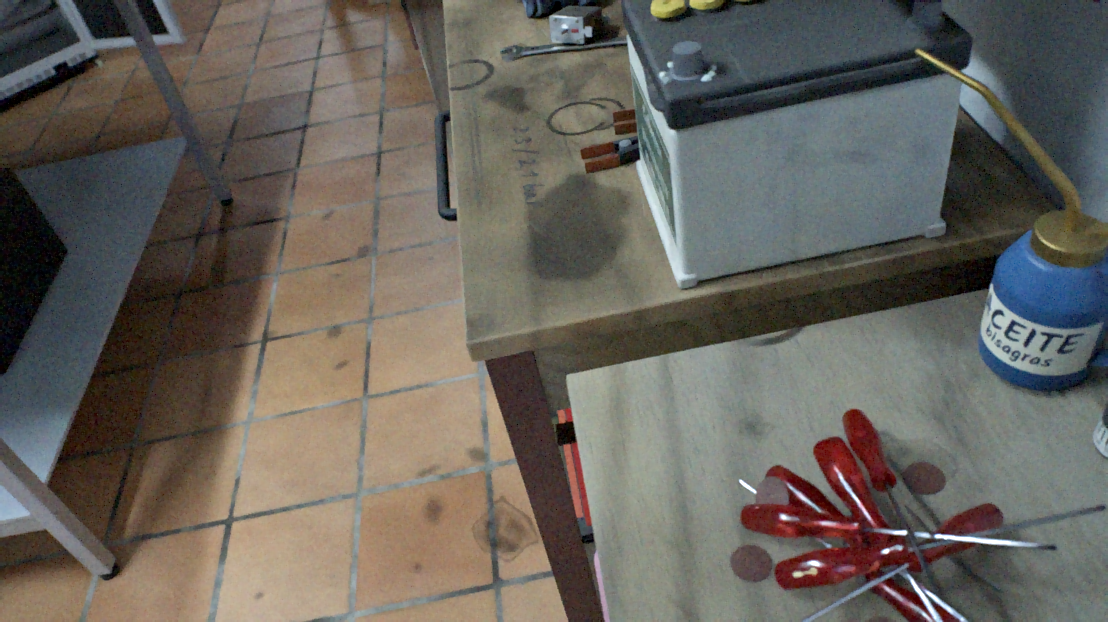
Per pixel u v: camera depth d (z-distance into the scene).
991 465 0.548
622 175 0.799
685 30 0.625
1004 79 0.748
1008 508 0.525
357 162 2.618
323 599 1.522
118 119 3.099
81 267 2.006
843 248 0.667
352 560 1.574
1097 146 0.639
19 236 1.889
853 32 0.584
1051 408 0.573
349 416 1.840
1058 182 0.520
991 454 0.554
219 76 3.233
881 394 0.603
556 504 0.824
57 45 3.392
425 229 2.307
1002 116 0.528
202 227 2.482
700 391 0.630
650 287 0.678
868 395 0.605
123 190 2.242
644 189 0.766
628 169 0.805
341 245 2.310
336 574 1.556
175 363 2.055
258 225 2.443
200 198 2.600
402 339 1.996
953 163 0.732
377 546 1.586
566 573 0.909
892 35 0.573
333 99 2.950
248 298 2.200
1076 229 0.529
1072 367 0.566
